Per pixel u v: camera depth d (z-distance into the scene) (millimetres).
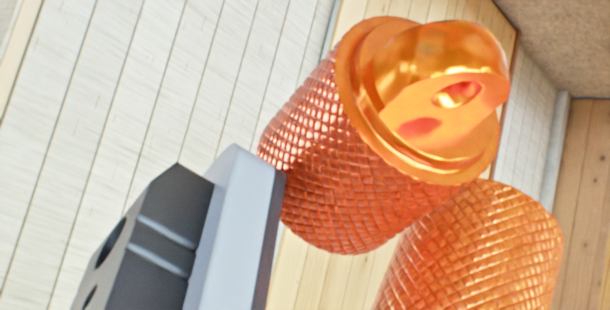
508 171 2725
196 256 84
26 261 1272
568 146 3021
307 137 94
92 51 1353
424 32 86
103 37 1369
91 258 94
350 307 1952
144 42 1441
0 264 1237
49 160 1297
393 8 2041
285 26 1752
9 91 1234
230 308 77
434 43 85
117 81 1398
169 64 1491
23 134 1257
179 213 87
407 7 2095
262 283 82
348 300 1944
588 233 2876
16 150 1249
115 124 1399
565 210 2948
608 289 822
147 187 87
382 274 2061
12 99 1239
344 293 1929
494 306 100
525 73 2800
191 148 1546
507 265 104
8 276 1248
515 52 2635
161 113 1481
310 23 1821
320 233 101
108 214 1396
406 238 112
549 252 110
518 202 110
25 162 1262
